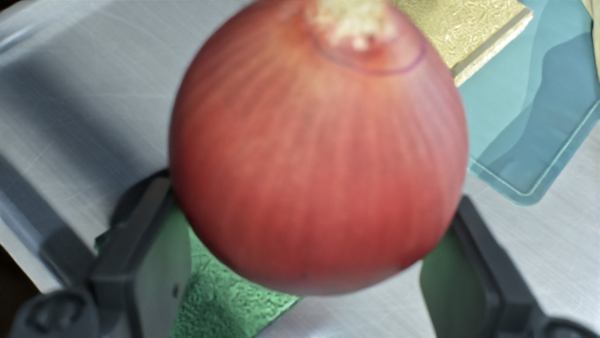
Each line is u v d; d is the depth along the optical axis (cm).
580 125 27.5
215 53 8.2
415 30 8.0
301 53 7.0
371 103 7.1
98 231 23.7
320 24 6.8
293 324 21.9
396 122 7.3
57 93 27.6
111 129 26.5
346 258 8.2
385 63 7.1
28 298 104.2
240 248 8.5
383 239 8.1
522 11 29.2
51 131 26.3
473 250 9.2
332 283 8.8
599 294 23.1
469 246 9.3
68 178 25.0
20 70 28.2
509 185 25.5
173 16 30.7
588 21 31.4
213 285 21.0
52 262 22.7
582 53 30.1
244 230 8.1
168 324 10.5
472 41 28.0
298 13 7.0
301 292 9.3
